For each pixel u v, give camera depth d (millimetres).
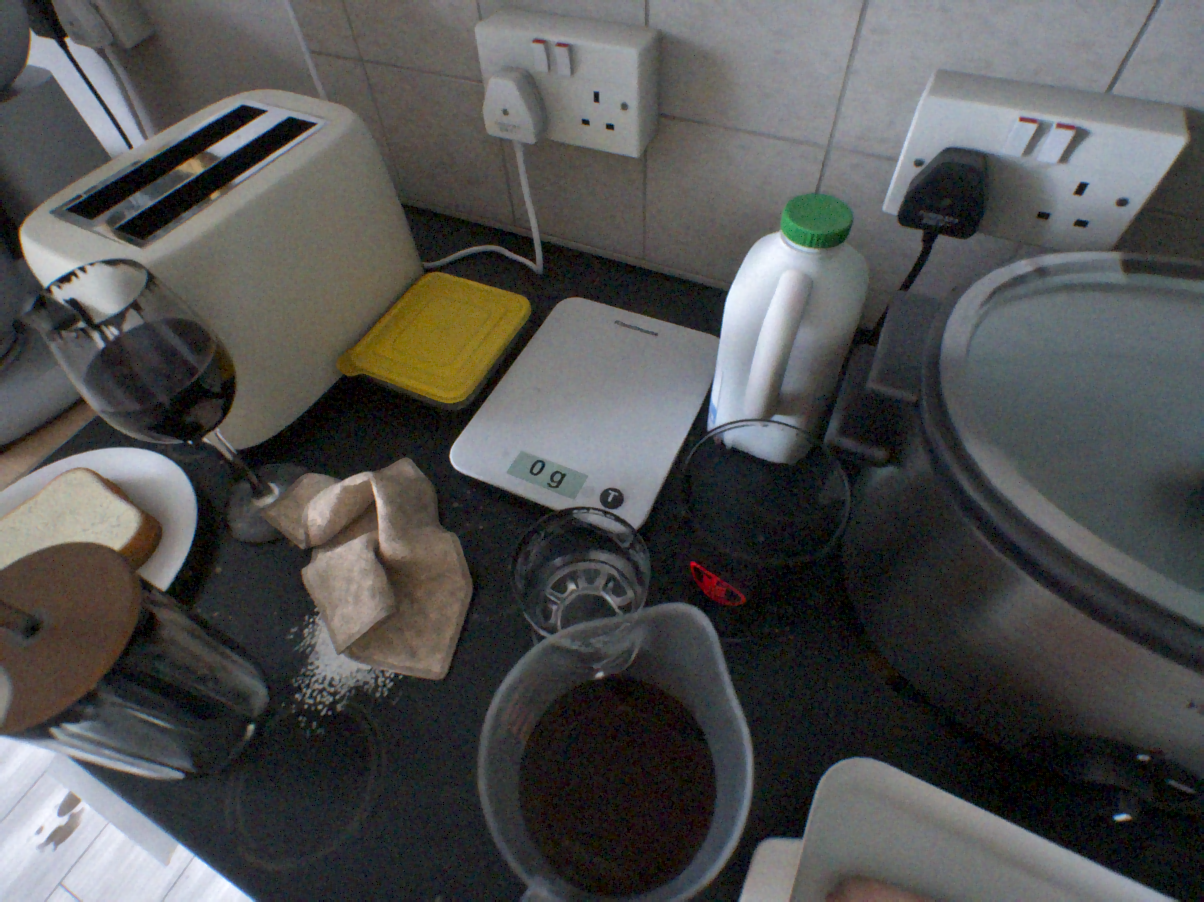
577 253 691
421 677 427
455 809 378
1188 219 417
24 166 586
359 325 573
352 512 477
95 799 438
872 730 392
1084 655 271
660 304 635
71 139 610
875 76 439
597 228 658
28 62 924
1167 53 362
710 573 344
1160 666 250
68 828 1190
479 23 504
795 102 476
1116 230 403
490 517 498
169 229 427
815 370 412
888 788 353
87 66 865
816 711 400
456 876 358
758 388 398
